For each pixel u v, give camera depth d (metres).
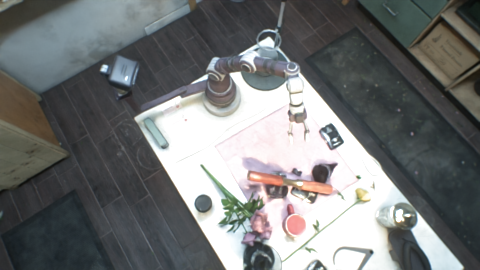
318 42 2.426
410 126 2.189
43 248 1.961
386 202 1.168
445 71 2.175
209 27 2.485
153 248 1.956
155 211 2.029
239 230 1.143
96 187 2.085
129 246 1.961
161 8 2.331
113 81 0.832
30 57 2.006
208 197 1.078
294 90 0.818
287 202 1.172
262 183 1.197
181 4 2.421
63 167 2.132
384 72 2.329
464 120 2.202
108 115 2.252
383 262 1.101
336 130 1.234
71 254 1.947
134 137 2.195
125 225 2.003
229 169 1.216
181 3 2.412
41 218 2.020
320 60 2.369
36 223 2.010
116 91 0.992
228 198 1.180
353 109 2.236
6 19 1.716
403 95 2.266
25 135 1.702
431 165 2.097
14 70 2.015
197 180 1.204
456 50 2.013
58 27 1.948
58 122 2.240
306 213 1.159
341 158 1.224
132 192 2.071
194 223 2.001
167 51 2.419
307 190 1.158
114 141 2.187
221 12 2.531
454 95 2.146
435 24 2.088
